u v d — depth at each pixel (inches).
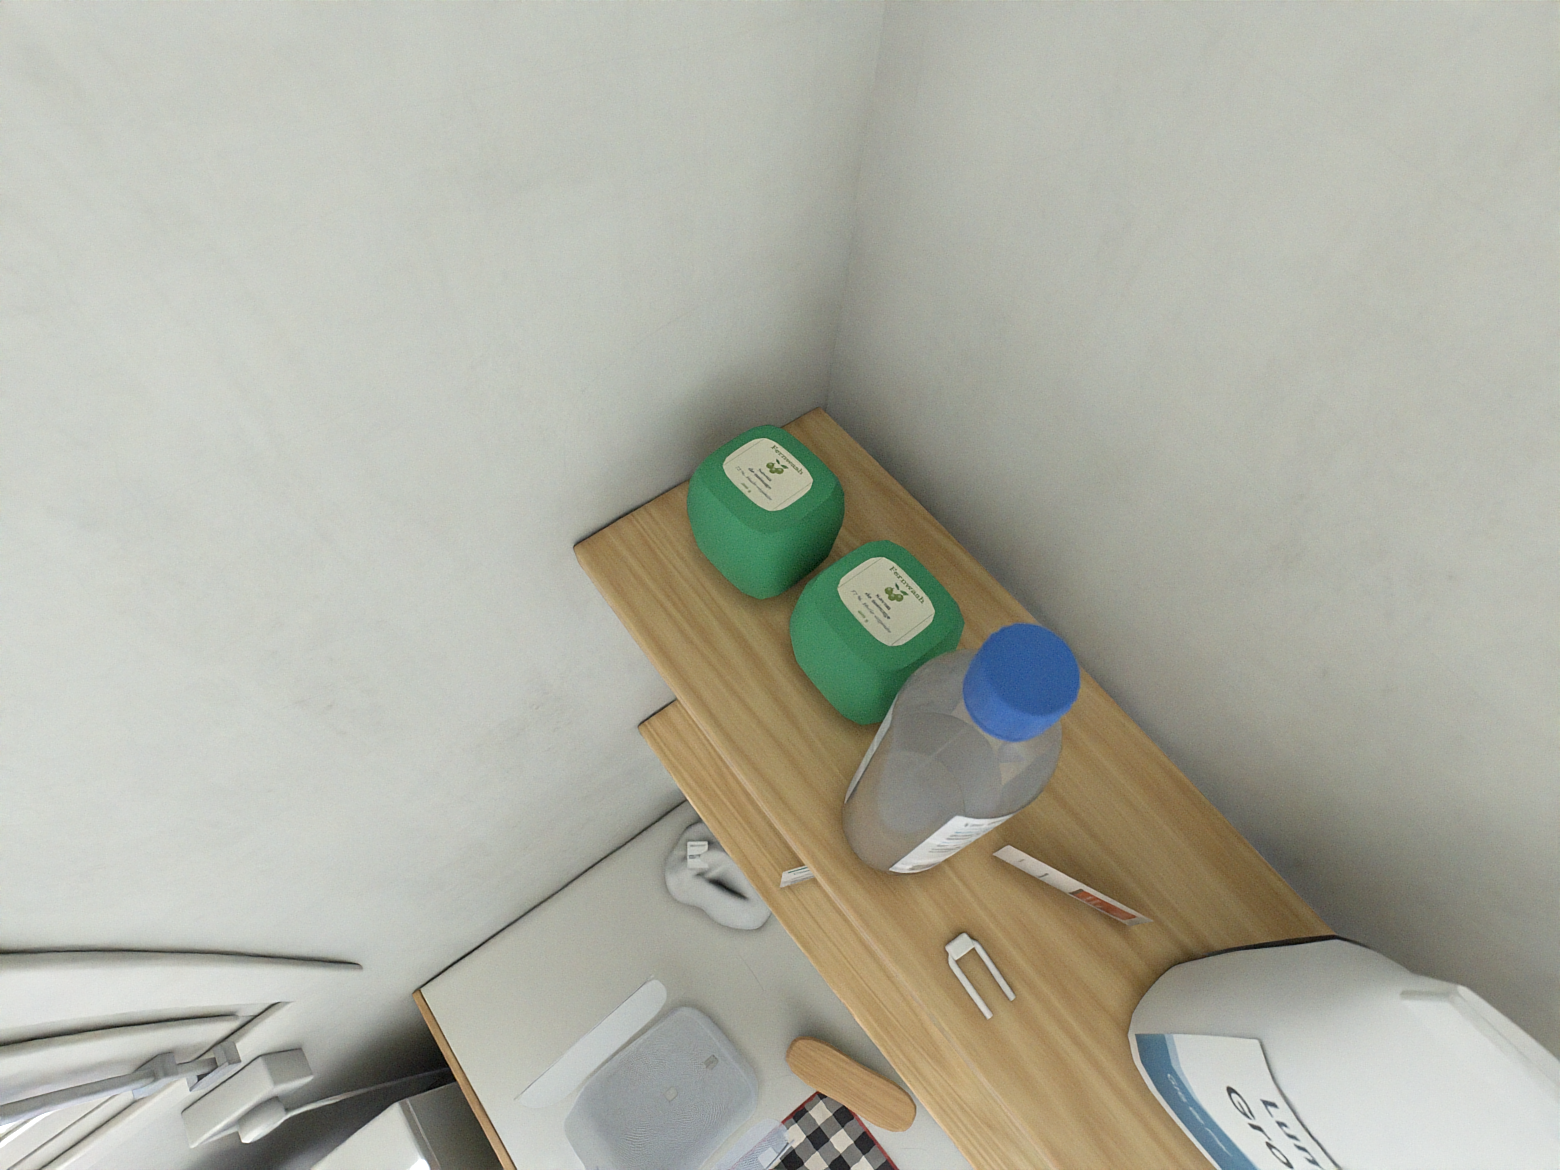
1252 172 8.38
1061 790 14.75
